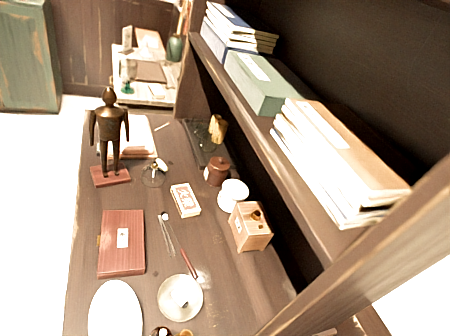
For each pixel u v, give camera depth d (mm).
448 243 355
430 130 436
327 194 392
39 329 1148
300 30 726
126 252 609
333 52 621
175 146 994
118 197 752
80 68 2346
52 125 2119
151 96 1298
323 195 398
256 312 617
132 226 663
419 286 484
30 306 1200
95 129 942
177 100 1072
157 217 737
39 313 1190
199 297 594
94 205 711
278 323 437
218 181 869
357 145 416
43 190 1660
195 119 1133
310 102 499
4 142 1859
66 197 1667
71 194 1693
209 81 1056
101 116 630
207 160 974
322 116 465
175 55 1659
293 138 462
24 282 1264
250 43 739
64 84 2398
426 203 230
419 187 235
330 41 629
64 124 2166
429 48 435
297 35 738
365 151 408
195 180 887
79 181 756
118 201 741
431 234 293
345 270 311
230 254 713
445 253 399
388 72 500
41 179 1716
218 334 561
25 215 1509
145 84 1372
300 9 725
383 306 548
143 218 722
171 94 1368
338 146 396
